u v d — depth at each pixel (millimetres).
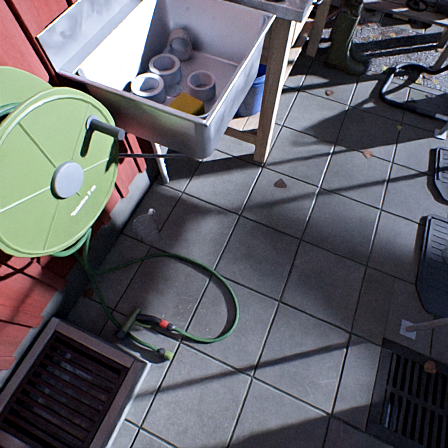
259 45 996
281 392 1289
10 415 1106
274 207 1682
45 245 734
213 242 1583
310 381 1306
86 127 716
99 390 1147
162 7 1093
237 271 1516
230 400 1270
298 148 1867
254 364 1332
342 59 2118
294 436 1218
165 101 1079
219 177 1763
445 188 1738
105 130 712
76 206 791
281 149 1862
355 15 1918
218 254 1554
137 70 1093
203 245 1574
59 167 680
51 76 864
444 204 1710
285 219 1650
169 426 1225
